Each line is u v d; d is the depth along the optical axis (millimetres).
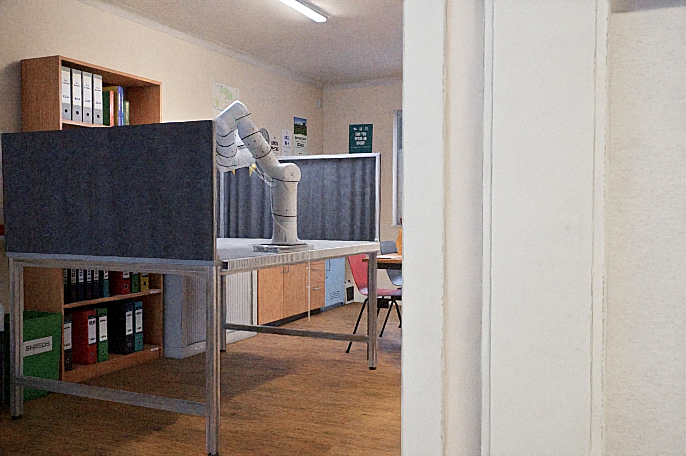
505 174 851
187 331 4846
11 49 4032
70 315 4061
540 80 830
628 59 852
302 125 7368
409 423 972
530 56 835
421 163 954
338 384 4073
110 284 4485
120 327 4500
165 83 5293
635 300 855
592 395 819
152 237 2949
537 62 831
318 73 7156
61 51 4368
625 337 861
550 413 835
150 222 2952
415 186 959
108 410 3552
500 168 854
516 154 845
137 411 3533
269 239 4768
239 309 5455
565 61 818
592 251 814
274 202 3476
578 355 819
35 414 3489
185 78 5518
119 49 4837
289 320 6292
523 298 845
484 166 868
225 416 3446
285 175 3424
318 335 4623
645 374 852
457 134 948
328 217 4631
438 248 947
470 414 949
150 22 5107
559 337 828
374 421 3367
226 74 6046
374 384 4075
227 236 5031
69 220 3174
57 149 3192
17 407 3398
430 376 956
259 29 5414
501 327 858
